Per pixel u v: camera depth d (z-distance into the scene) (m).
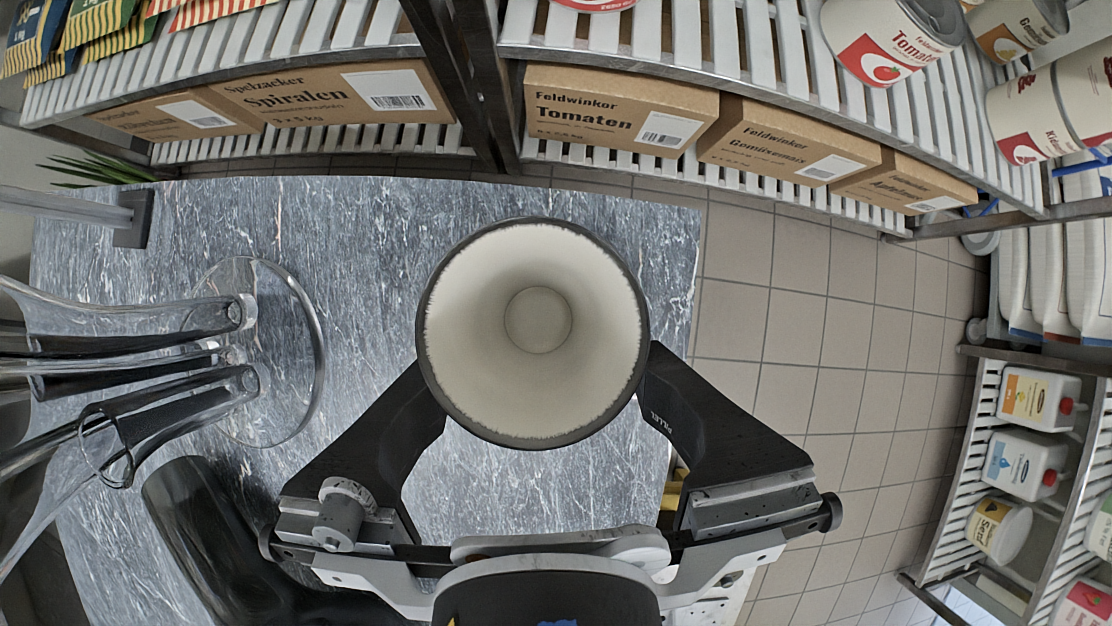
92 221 0.232
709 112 0.635
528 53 0.449
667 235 0.309
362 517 0.103
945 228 0.787
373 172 1.039
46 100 0.402
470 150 0.889
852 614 1.135
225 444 0.308
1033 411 0.775
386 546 0.100
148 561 0.311
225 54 0.418
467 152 0.889
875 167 0.715
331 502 0.098
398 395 0.155
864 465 1.104
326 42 0.427
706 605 0.606
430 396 0.162
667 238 0.309
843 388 1.090
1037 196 0.454
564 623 0.067
